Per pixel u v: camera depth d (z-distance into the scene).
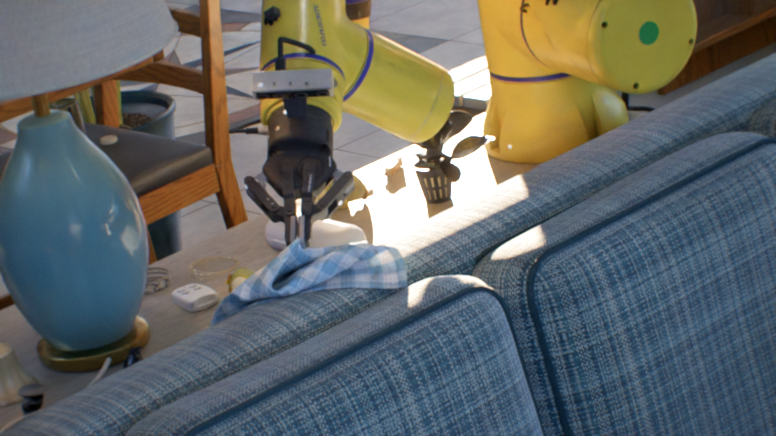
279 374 2.274
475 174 2.995
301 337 2.397
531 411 2.431
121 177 2.555
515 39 2.939
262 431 2.210
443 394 2.342
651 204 2.581
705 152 2.678
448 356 2.353
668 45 2.808
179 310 2.705
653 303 2.529
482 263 2.523
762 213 2.653
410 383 2.317
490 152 3.046
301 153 2.564
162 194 4.264
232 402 2.229
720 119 2.826
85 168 2.513
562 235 2.517
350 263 2.486
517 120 2.997
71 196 2.497
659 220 2.560
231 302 2.520
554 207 2.637
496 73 3.007
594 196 2.624
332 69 2.606
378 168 3.081
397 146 5.658
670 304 2.545
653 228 2.549
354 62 2.651
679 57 2.820
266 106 2.586
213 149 4.341
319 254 2.508
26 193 2.501
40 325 2.560
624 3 2.762
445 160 2.924
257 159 5.738
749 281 2.634
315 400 2.252
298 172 2.550
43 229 2.495
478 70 4.556
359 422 2.273
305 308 2.432
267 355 2.368
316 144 2.557
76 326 2.545
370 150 5.662
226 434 2.194
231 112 6.160
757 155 2.687
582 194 2.665
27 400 2.452
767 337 2.654
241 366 2.348
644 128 2.810
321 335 2.371
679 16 2.805
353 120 5.918
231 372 2.339
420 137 2.740
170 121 5.004
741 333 2.626
